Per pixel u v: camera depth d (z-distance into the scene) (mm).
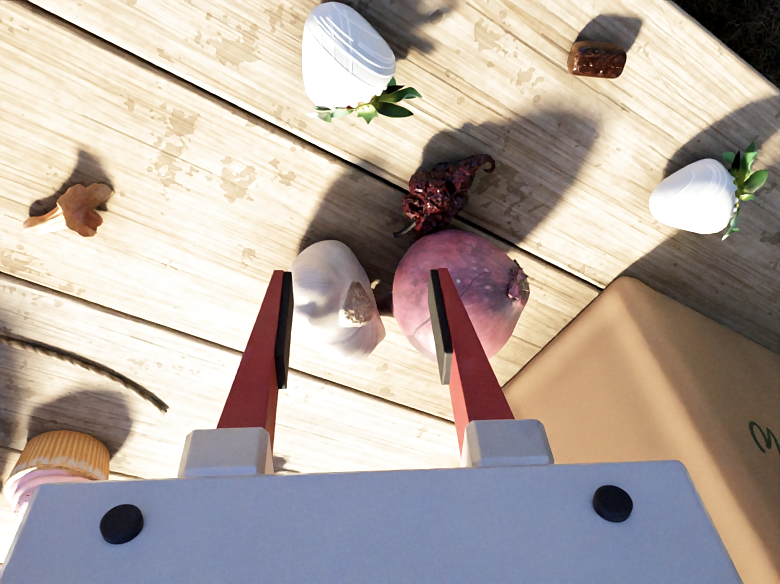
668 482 113
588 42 319
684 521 107
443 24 311
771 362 475
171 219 359
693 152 375
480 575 99
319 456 509
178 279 385
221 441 126
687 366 371
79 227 334
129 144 329
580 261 417
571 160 368
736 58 342
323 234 378
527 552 102
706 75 346
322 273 347
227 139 334
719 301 456
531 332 452
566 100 345
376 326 374
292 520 105
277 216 367
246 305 404
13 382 420
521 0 309
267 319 159
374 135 343
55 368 417
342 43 281
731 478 318
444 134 348
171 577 97
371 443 507
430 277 178
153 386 438
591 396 410
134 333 407
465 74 328
